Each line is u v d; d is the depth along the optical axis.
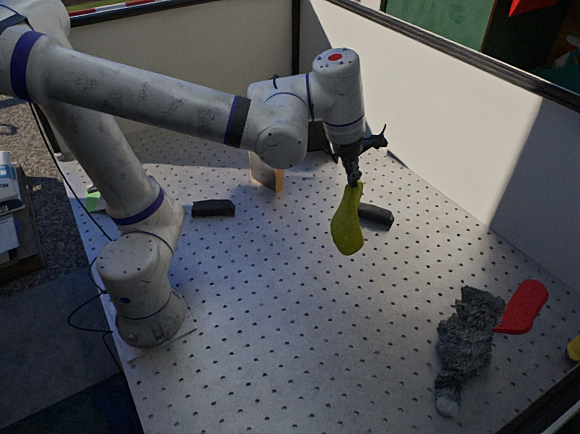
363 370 1.140
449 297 1.313
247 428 1.034
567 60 1.869
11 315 2.192
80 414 1.812
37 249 2.519
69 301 2.255
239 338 1.217
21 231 2.480
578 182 1.193
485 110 1.378
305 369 1.144
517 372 1.128
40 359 2.006
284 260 1.435
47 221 2.724
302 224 1.564
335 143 0.997
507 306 1.274
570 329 1.221
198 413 1.060
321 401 1.079
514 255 1.437
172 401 1.084
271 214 1.607
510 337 1.206
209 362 1.163
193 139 2.005
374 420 1.042
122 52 1.816
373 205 1.574
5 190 2.521
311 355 1.175
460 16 1.808
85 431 1.760
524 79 1.195
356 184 1.107
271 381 1.120
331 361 1.160
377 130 1.905
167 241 1.176
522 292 1.311
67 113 0.934
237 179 1.771
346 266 1.412
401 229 1.538
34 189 2.972
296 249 1.472
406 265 1.411
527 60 2.013
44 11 0.845
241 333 1.229
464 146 1.506
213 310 1.289
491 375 1.123
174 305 1.215
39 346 2.057
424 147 1.683
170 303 1.191
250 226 1.560
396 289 1.339
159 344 1.195
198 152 1.923
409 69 1.606
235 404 1.076
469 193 1.563
